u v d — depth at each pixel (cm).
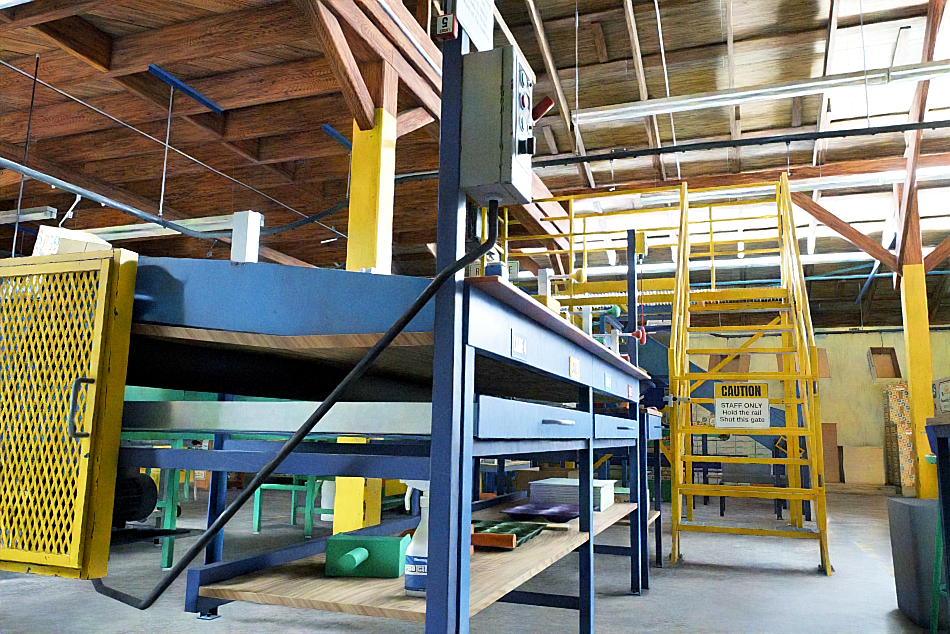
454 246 127.7
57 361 154.1
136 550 413.3
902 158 757.4
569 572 373.8
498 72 130.5
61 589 311.8
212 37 440.7
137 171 664.9
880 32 656.2
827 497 897.1
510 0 677.0
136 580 333.0
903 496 938.9
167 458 147.3
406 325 135.5
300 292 144.8
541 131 830.7
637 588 328.5
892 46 667.9
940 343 1043.4
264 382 221.3
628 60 716.7
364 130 411.7
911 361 722.9
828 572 379.9
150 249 949.0
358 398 278.5
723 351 538.5
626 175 881.2
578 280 183.3
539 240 796.3
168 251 940.0
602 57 717.9
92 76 472.4
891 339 1065.7
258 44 428.8
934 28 582.9
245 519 563.8
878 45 668.9
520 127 130.8
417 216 813.7
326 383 252.6
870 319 1081.6
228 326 149.6
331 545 153.8
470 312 130.0
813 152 804.6
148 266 159.6
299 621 267.8
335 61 381.2
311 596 133.4
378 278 139.2
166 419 156.7
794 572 386.8
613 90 760.4
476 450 136.1
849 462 983.0
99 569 145.9
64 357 158.7
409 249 1102.6
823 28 656.6
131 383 179.1
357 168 409.3
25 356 163.0
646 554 339.0
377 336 135.1
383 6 402.3
